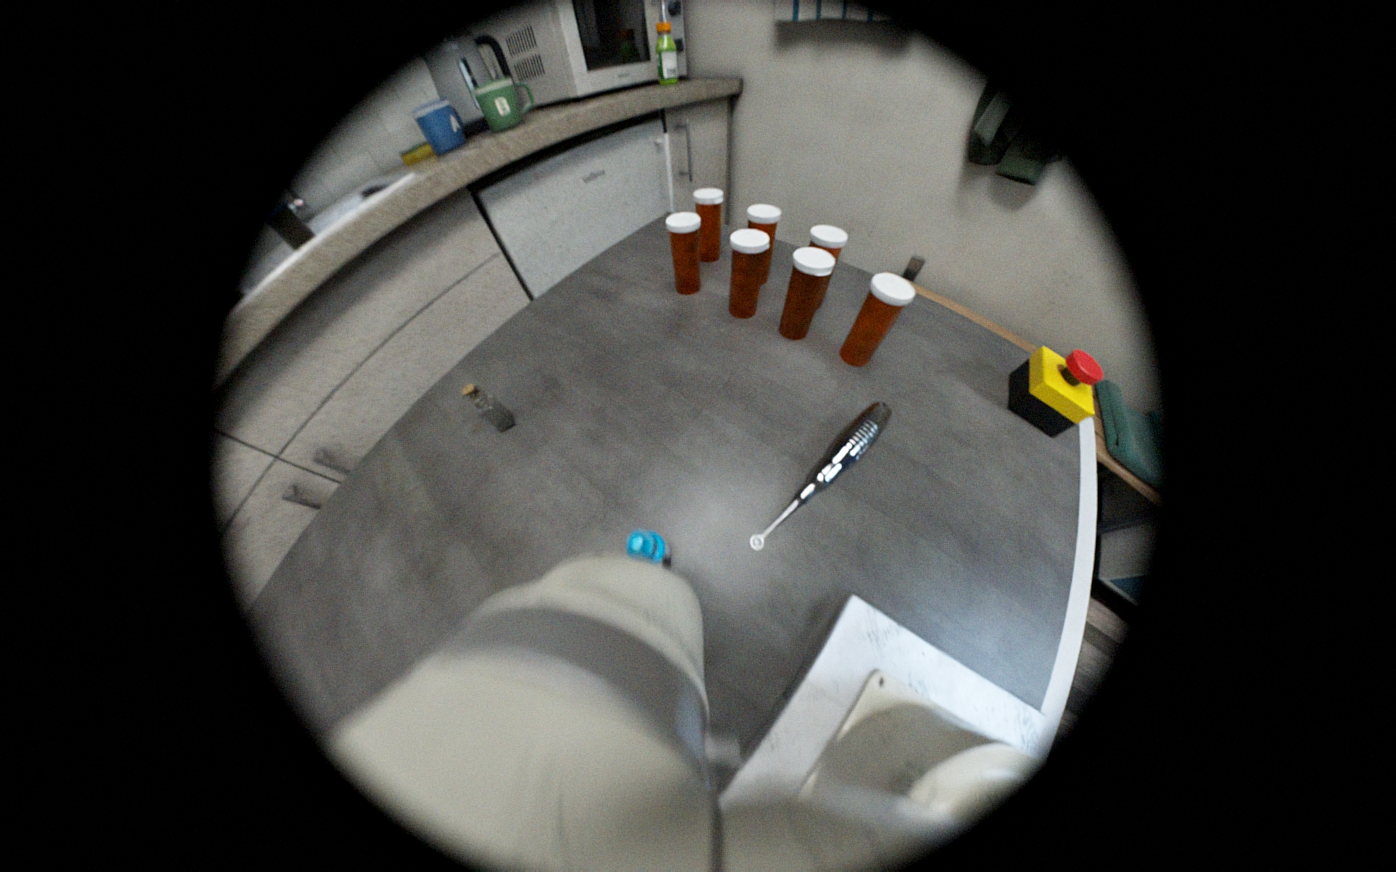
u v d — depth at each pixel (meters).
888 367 0.290
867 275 0.368
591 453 0.269
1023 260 0.553
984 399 0.263
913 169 0.577
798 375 0.292
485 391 0.318
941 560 0.200
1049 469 0.220
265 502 0.321
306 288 0.257
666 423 0.277
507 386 0.318
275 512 0.340
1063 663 0.147
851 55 0.441
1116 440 0.460
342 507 0.262
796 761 0.140
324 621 0.202
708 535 0.227
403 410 0.499
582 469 0.262
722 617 0.199
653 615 0.082
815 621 0.192
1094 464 0.218
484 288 0.517
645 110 0.495
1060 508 0.202
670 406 0.286
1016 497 0.214
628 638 0.058
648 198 0.705
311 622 0.201
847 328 0.320
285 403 0.309
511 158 0.382
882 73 0.440
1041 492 0.212
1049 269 0.519
